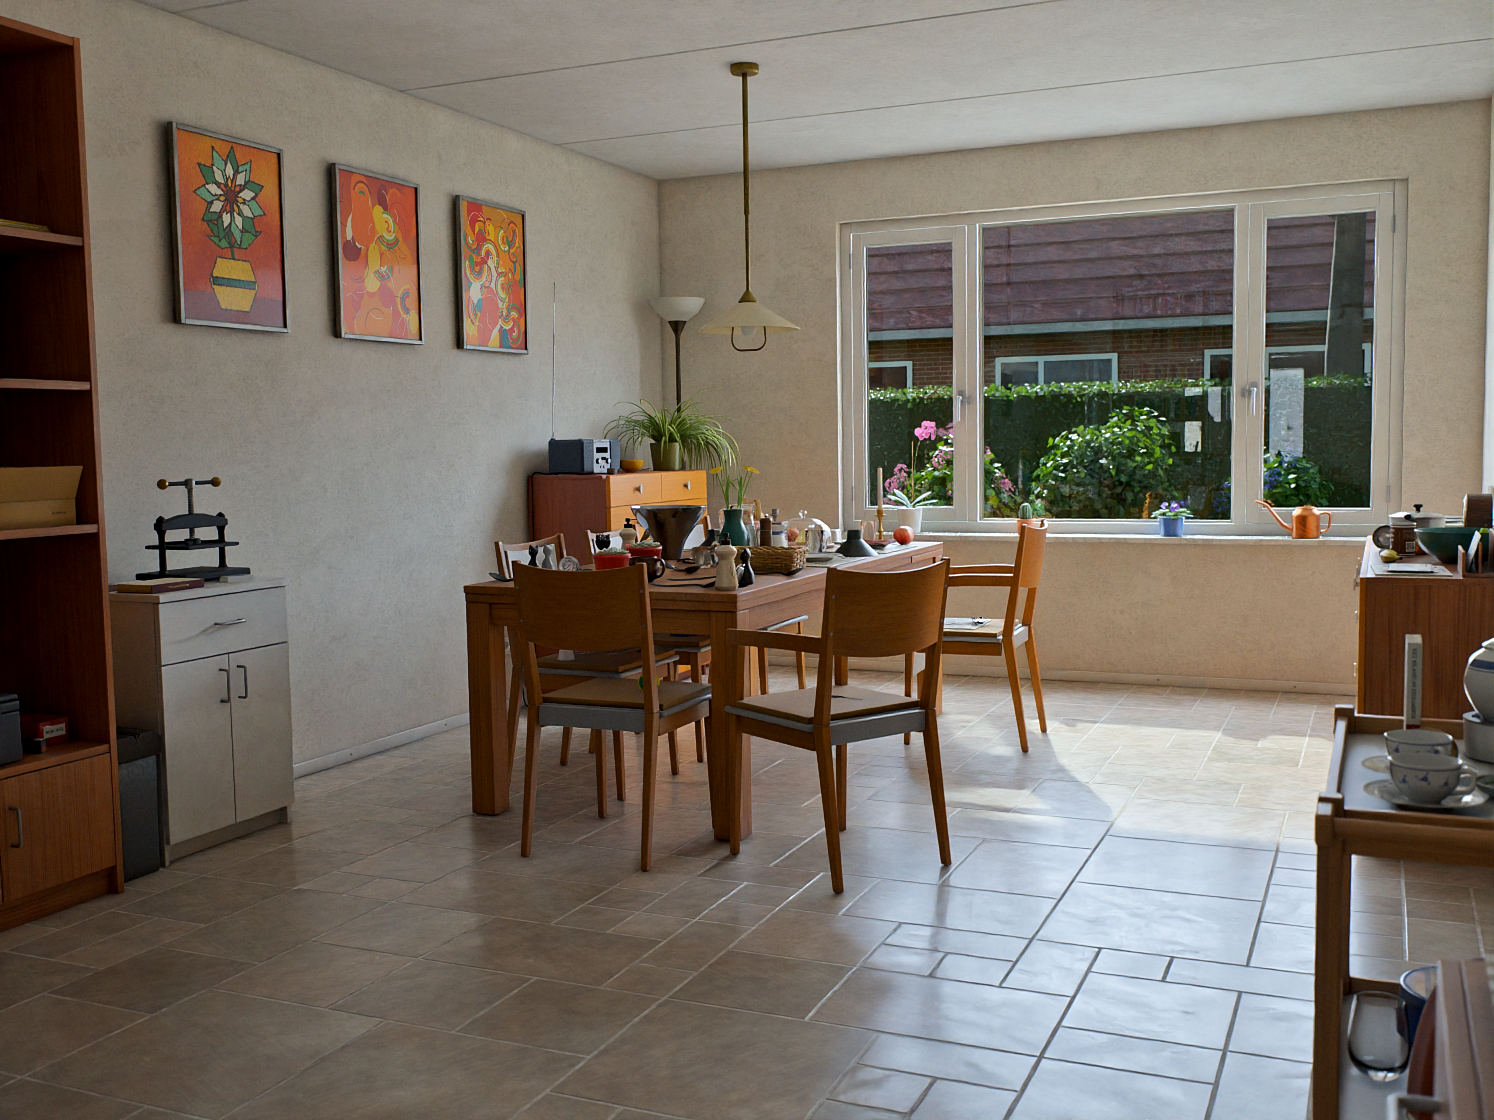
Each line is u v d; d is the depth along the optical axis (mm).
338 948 3524
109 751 3951
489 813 4756
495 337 6439
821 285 7573
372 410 5719
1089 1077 2749
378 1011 3126
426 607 6066
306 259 5355
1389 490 6606
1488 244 6271
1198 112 6447
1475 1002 1101
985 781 5124
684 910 3767
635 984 3258
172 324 4771
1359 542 6501
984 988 3201
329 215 5466
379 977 3326
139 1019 3104
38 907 3780
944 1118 2593
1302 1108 2609
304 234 5342
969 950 3439
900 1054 2865
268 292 5130
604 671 4910
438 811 4829
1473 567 4230
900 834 4457
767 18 4905
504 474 6584
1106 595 7105
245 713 4497
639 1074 2793
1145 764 5348
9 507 3695
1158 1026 2981
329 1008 3147
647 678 4106
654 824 4620
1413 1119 2026
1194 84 5929
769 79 5734
